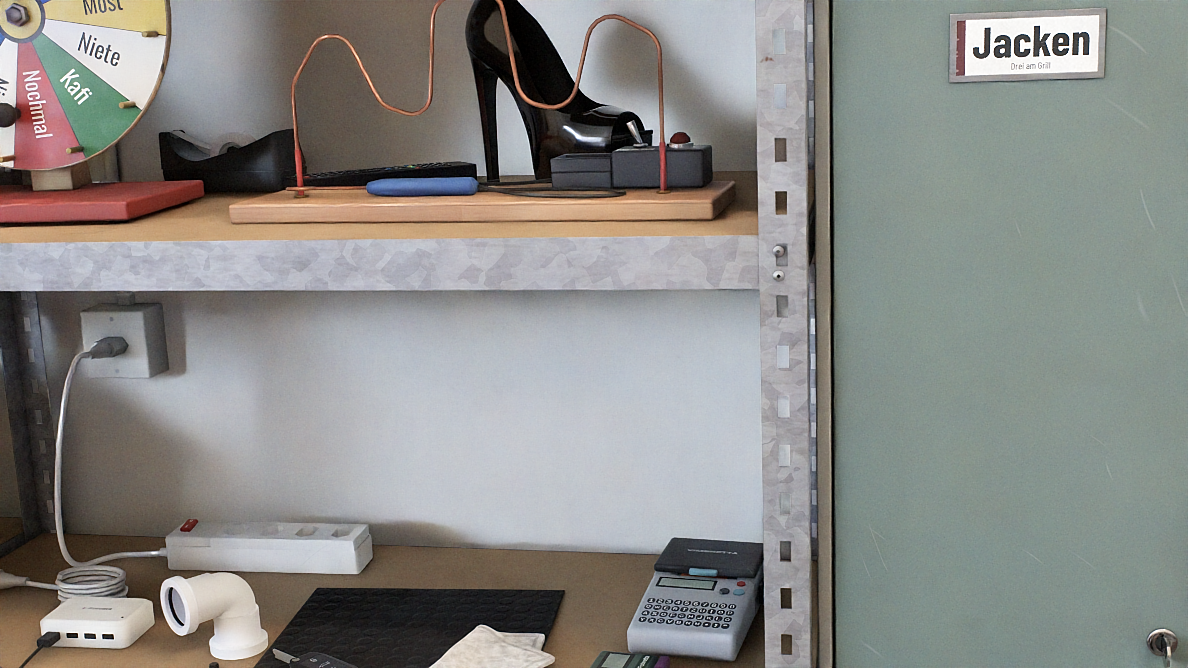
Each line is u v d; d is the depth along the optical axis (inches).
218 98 67.70
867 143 42.82
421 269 45.47
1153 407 42.81
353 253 45.81
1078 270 42.39
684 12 62.53
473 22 57.47
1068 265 42.42
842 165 43.10
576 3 63.38
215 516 72.55
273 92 67.09
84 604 60.02
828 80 42.67
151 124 68.66
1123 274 42.16
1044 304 42.80
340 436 70.20
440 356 68.26
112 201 51.73
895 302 43.67
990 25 41.34
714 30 62.44
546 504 68.80
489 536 69.76
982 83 41.80
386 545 68.88
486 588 63.07
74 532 74.42
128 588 64.76
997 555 44.72
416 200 49.50
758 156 42.49
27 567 67.90
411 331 68.28
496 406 68.23
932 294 43.39
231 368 70.59
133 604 59.81
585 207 47.51
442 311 67.75
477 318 67.47
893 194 42.99
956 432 44.15
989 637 45.34
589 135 54.67
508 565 65.67
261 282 46.66
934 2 41.58
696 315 65.33
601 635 57.72
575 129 54.87
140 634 59.18
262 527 67.18
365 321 68.64
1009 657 45.35
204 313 70.24
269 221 50.30
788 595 60.96
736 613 56.01
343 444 70.27
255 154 60.36
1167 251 41.78
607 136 54.42
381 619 59.92
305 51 66.35
